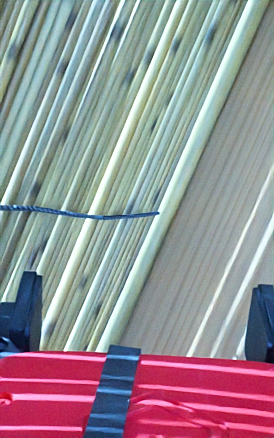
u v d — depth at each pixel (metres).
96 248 0.379
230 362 0.227
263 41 0.415
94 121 0.323
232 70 0.410
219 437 0.199
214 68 0.404
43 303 0.356
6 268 0.314
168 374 0.220
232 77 0.412
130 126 0.354
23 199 0.302
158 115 0.371
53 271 0.352
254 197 0.417
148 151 0.379
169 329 0.439
